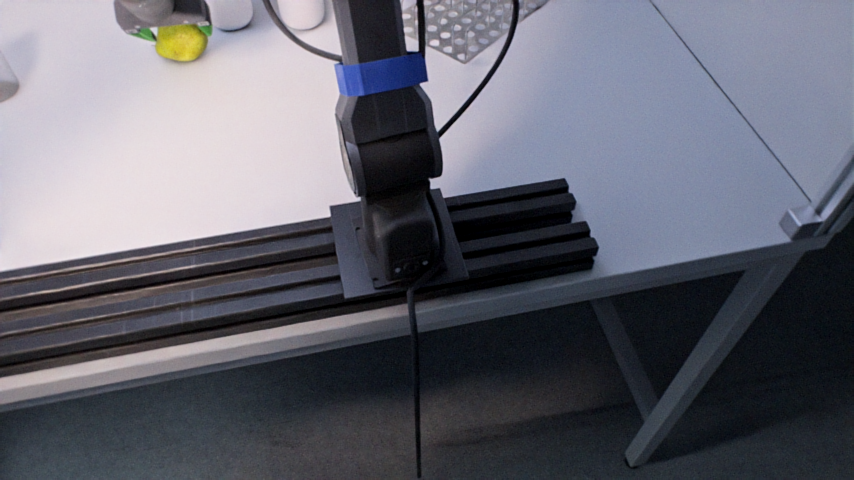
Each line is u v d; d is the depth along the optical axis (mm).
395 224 581
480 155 824
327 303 648
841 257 1738
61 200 776
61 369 634
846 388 1496
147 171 807
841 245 1764
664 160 818
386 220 587
